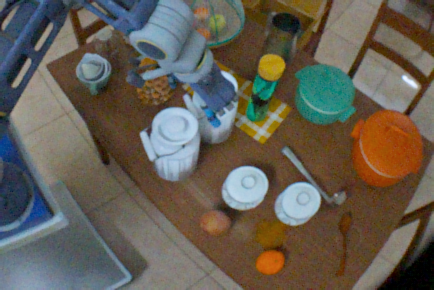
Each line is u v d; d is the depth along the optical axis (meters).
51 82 2.067
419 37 1.038
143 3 0.442
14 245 0.472
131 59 0.803
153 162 0.818
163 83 0.985
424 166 0.690
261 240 0.645
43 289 0.884
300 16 1.580
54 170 1.564
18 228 0.467
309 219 0.669
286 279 0.537
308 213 0.633
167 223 1.327
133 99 1.050
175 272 1.109
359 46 2.165
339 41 2.227
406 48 2.083
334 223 0.640
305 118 0.918
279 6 1.654
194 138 0.754
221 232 0.639
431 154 0.715
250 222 0.694
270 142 0.889
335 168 0.780
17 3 0.499
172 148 0.724
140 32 0.441
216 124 0.560
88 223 1.177
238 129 0.938
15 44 0.455
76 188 1.484
